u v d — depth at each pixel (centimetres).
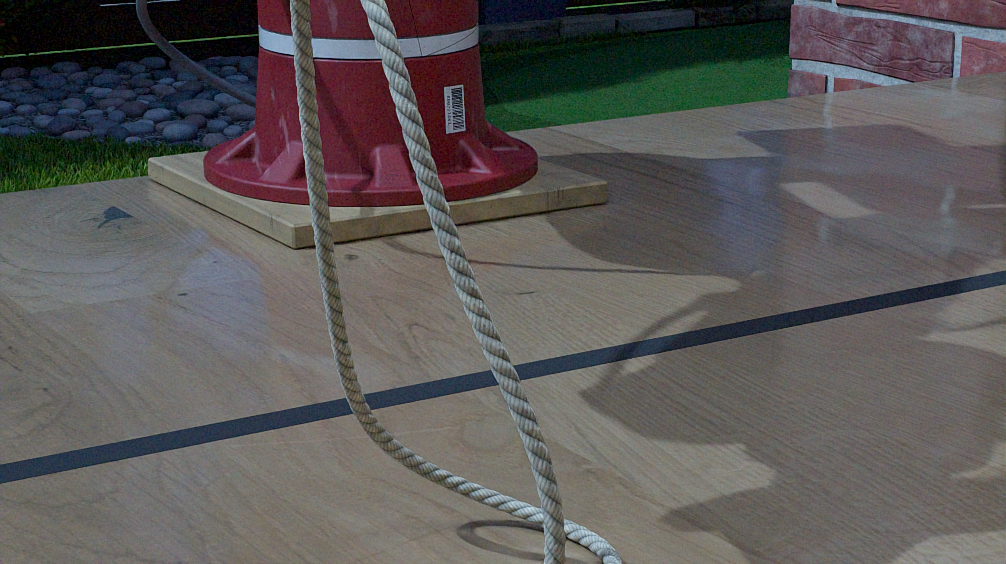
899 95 159.9
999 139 142.8
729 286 105.3
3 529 73.4
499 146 126.7
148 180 130.0
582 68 651.8
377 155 118.3
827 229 117.2
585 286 105.3
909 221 119.1
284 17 119.0
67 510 75.2
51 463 80.0
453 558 70.9
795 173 131.9
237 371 91.4
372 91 118.1
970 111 153.2
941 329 97.7
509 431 83.6
